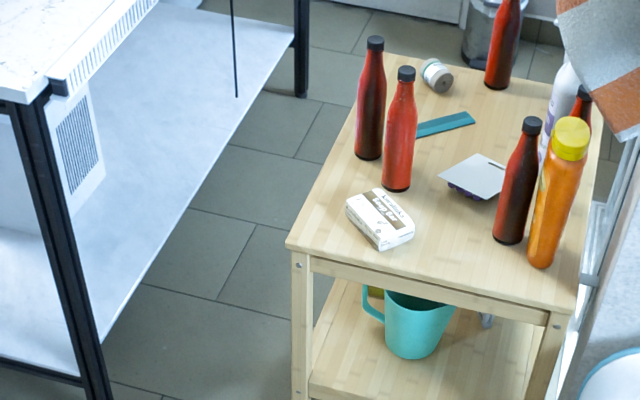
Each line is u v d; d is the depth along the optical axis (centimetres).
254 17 323.2
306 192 255.9
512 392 148.9
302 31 271.3
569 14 95.7
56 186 145.9
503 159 141.6
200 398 203.3
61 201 148.2
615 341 121.6
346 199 133.1
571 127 112.2
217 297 225.7
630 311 117.2
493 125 148.0
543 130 134.8
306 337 140.2
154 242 205.6
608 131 283.6
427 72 152.8
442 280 122.6
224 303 224.4
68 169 202.6
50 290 193.6
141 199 215.9
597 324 120.4
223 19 276.9
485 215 131.9
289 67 301.2
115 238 206.0
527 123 114.2
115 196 216.3
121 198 215.9
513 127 147.8
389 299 144.5
